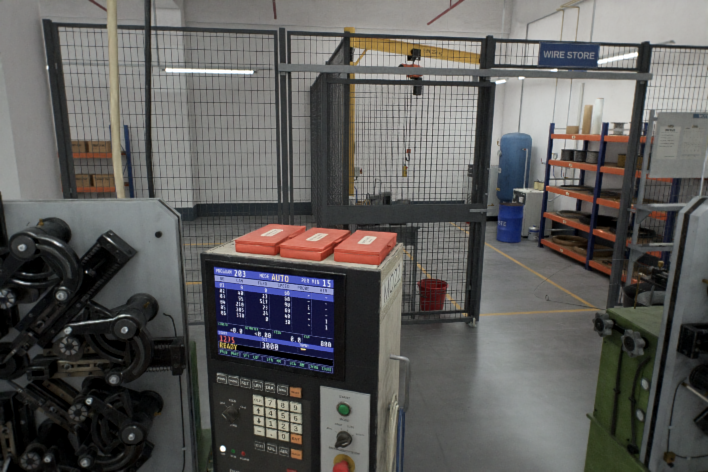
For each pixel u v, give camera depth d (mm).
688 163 4397
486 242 7616
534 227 7719
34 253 1017
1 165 3162
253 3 8752
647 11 5921
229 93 9093
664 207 4259
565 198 7743
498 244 7494
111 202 1146
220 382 1167
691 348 1312
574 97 7449
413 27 9230
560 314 4709
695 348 1308
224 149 9300
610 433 1652
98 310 1084
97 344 1110
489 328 4366
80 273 1047
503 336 4202
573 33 7442
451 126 9820
